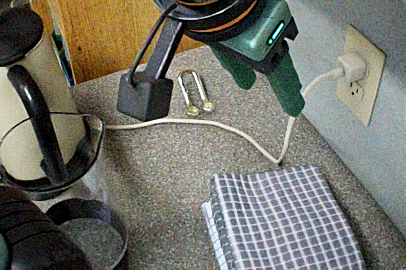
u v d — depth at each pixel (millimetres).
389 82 584
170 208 689
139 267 625
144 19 917
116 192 713
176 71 894
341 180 702
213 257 630
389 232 632
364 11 589
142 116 303
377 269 595
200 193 704
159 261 630
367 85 619
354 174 713
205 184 715
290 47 784
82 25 875
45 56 636
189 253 636
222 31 317
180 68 900
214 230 626
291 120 623
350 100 664
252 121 797
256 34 319
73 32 877
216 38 322
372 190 679
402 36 538
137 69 904
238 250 552
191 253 636
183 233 659
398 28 541
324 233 565
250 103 826
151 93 300
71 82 1365
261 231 575
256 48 319
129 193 711
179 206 690
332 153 739
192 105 820
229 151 756
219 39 323
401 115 578
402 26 533
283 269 539
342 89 675
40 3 1493
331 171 715
